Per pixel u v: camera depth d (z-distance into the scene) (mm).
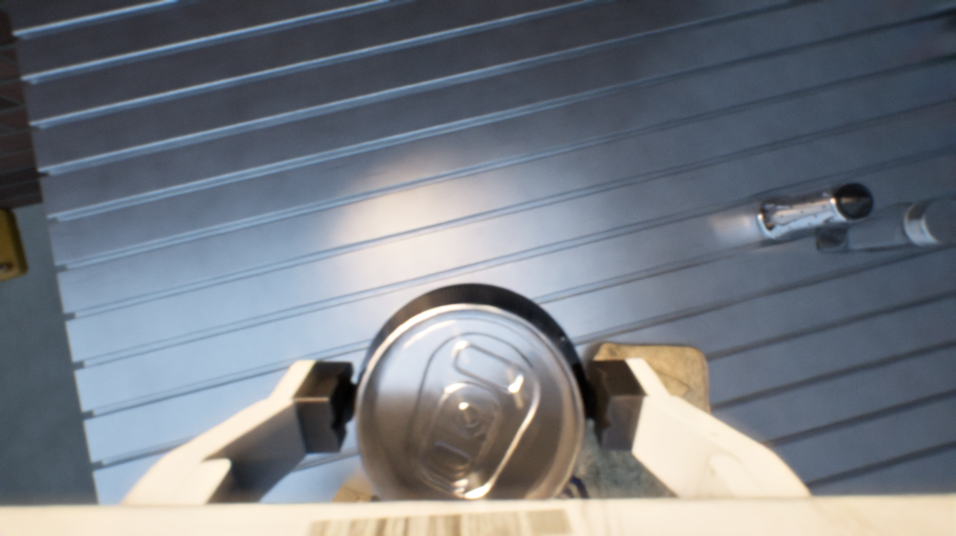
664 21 475
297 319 440
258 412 80
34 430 1171
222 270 441
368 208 450
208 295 439
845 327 456
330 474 430
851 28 481
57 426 1173
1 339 1186
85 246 439
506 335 91
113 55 454
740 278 456
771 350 452
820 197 389
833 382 451
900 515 52
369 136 456
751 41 476
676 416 79
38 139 445
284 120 467
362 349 440
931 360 456
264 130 453
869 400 451
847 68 477
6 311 1192
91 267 438
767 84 473
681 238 458
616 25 473
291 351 437
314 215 448
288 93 457
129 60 462
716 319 452
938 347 465
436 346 91
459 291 99
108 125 449
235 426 76
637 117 466
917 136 474
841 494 443
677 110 468
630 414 88
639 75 470
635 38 479
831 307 457
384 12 466
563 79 467
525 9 471
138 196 445
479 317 94
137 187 445
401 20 466
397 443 89
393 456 88
